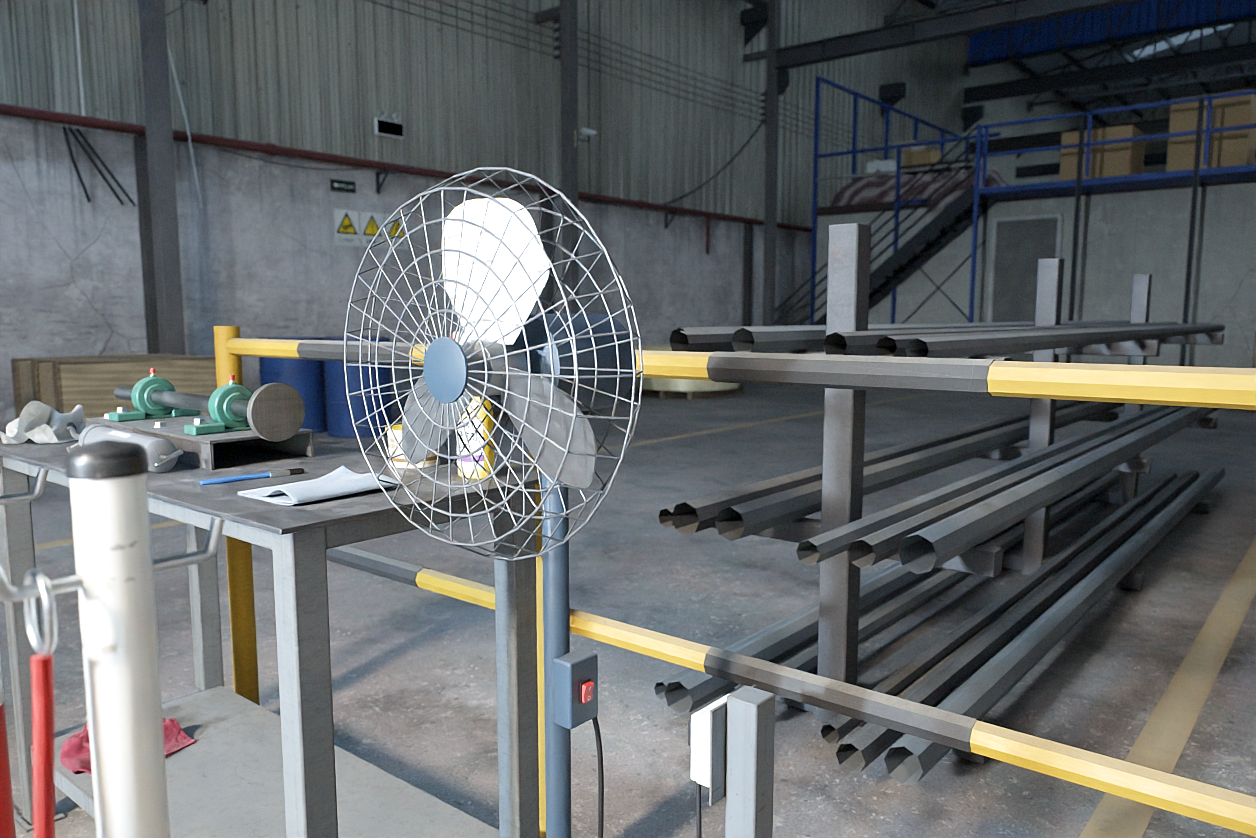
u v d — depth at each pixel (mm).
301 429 1658
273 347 2085
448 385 921
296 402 1567
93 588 511
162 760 545
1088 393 1011
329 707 1205
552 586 1061
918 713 1175
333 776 1218
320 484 1282
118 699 520
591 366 1009
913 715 1178
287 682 1182
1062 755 1066
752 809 1090
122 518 512
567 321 1012
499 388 879
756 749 1080
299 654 1164
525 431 961
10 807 753
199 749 1897
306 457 1655
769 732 1100
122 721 522
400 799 1700
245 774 1794
